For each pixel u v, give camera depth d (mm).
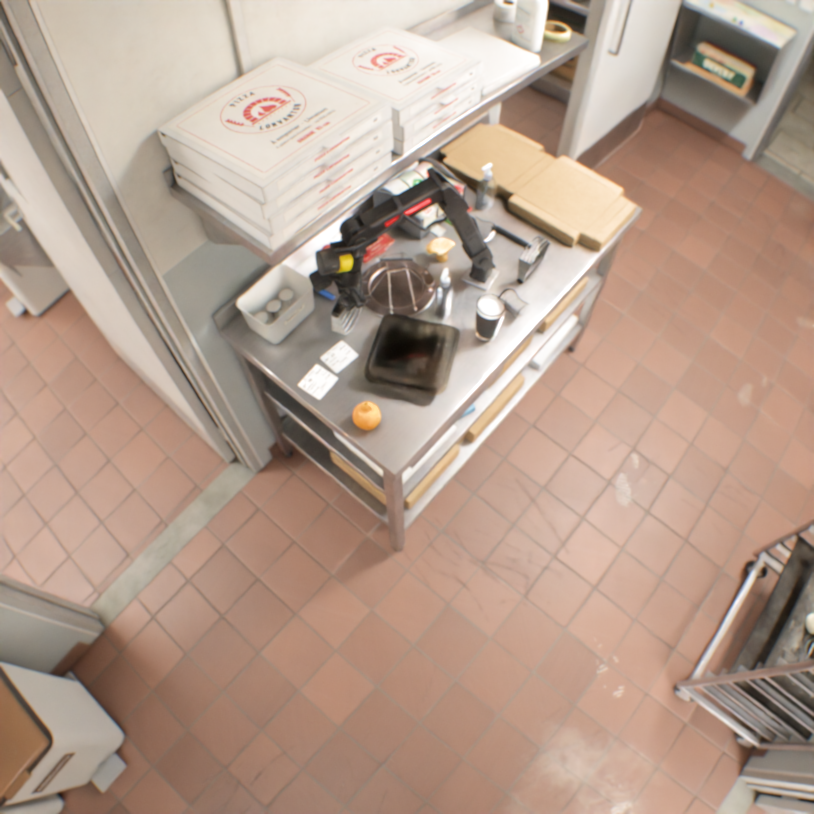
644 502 2376
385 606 2185
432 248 1700
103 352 2669
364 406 1440
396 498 1704
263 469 2419
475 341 1624
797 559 1822
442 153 1930
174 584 2198
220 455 2413
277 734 1967
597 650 2115
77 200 1132
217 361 1740
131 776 1864
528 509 2361
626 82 2780
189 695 2014
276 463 2432
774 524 2332
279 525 2317
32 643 1737
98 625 2062
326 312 1662
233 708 2001
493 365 1591
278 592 2198
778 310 2856
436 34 1474
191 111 1052
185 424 2505
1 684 1405
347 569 2245
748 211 3198
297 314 1594
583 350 2699
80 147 944
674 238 3052
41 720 1433
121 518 2310
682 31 2847
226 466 2423
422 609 2182
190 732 1954
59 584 2174
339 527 2317
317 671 2074
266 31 1096
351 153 1068
